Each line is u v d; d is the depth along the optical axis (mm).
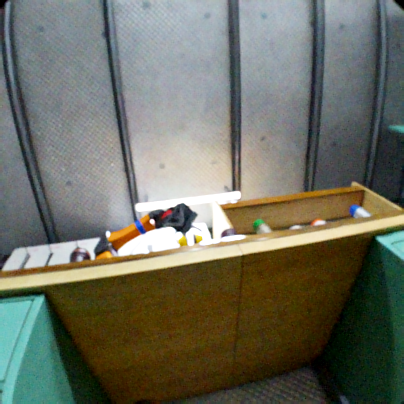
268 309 595
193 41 1209
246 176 1545
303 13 1246
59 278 437
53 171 1304
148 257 487
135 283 465
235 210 1202
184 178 1466
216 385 748
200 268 481
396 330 493
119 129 1250
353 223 568
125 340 542
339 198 1309
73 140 1271
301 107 1459
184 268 472
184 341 588
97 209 1423
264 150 1509
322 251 534
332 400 713
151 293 486
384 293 528
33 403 305
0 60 1045
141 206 1340
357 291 619
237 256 486
